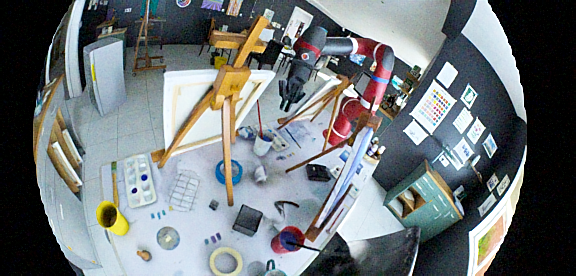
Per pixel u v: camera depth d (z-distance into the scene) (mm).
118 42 957
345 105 943
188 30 3513
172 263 318
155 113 1609
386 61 597
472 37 660
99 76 909
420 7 1222
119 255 228
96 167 816
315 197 736
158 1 2311
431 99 1496
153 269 270
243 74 330
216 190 578
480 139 979
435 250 1065
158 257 308
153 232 357
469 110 1082
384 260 465
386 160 2142
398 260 402
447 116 1364
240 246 455
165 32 3088
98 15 990
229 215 525
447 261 703
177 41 3523
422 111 1626
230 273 357
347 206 759
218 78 320
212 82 337
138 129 1344
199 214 481
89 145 872
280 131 1029
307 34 495
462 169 1243
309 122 1269
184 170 578
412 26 2034
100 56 805
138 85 1812
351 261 620
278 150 868
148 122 1472
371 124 413
